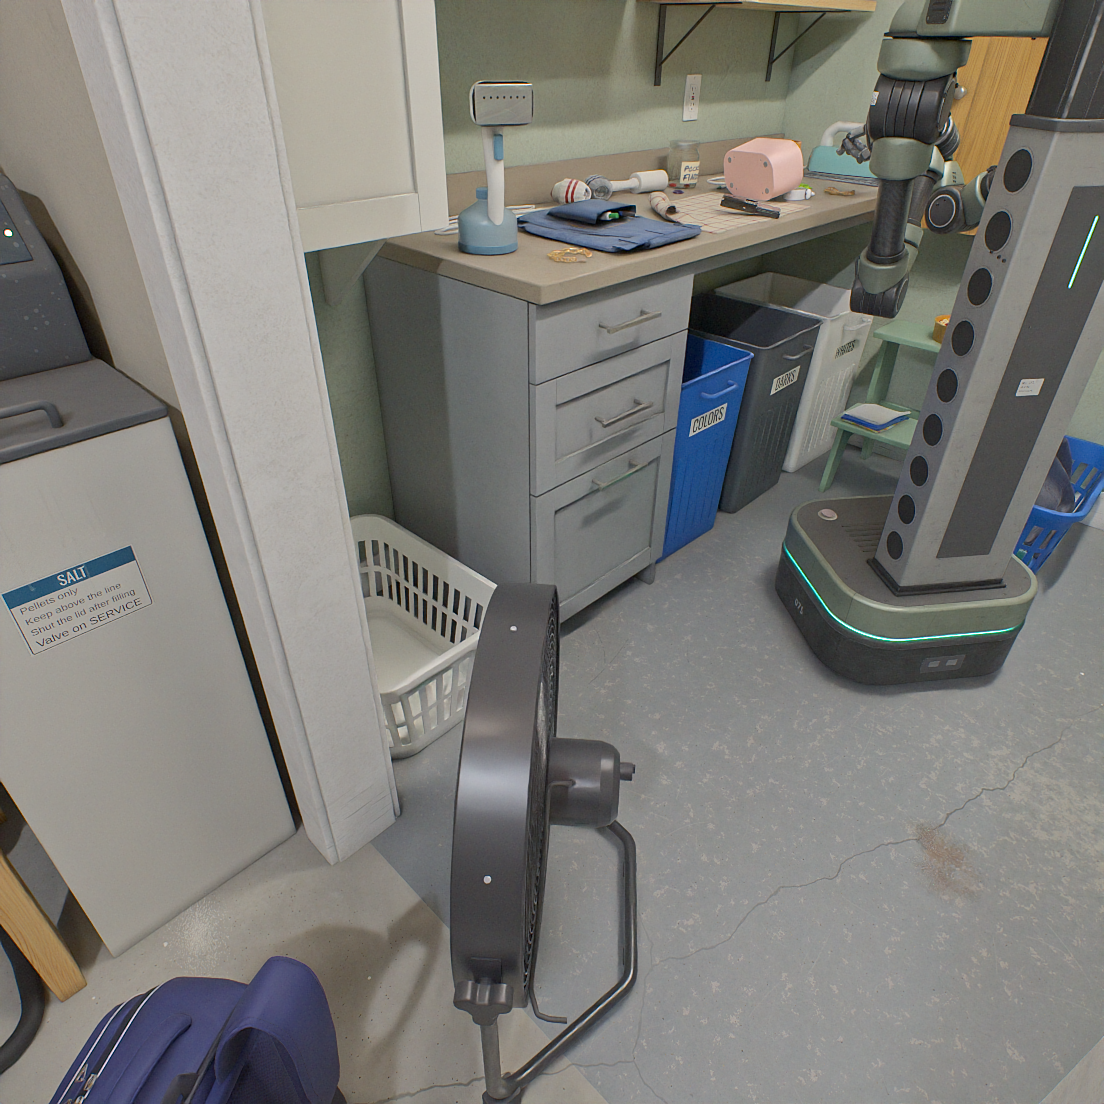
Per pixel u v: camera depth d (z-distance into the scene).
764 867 1.363
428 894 1.311
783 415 2.330
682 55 2.056
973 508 1.520
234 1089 0.759
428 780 1.513
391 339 1.642
